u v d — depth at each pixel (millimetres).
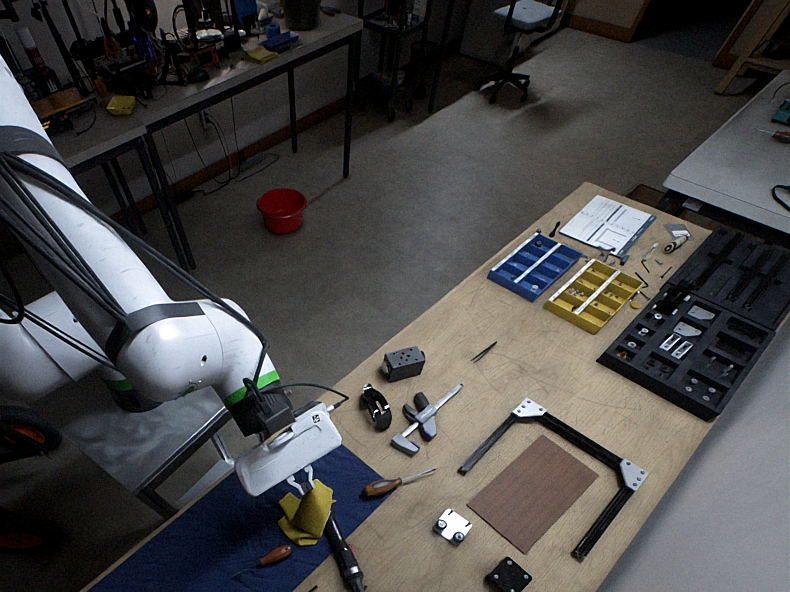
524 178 2722
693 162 1182
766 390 741
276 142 2987
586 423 787
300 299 2251
